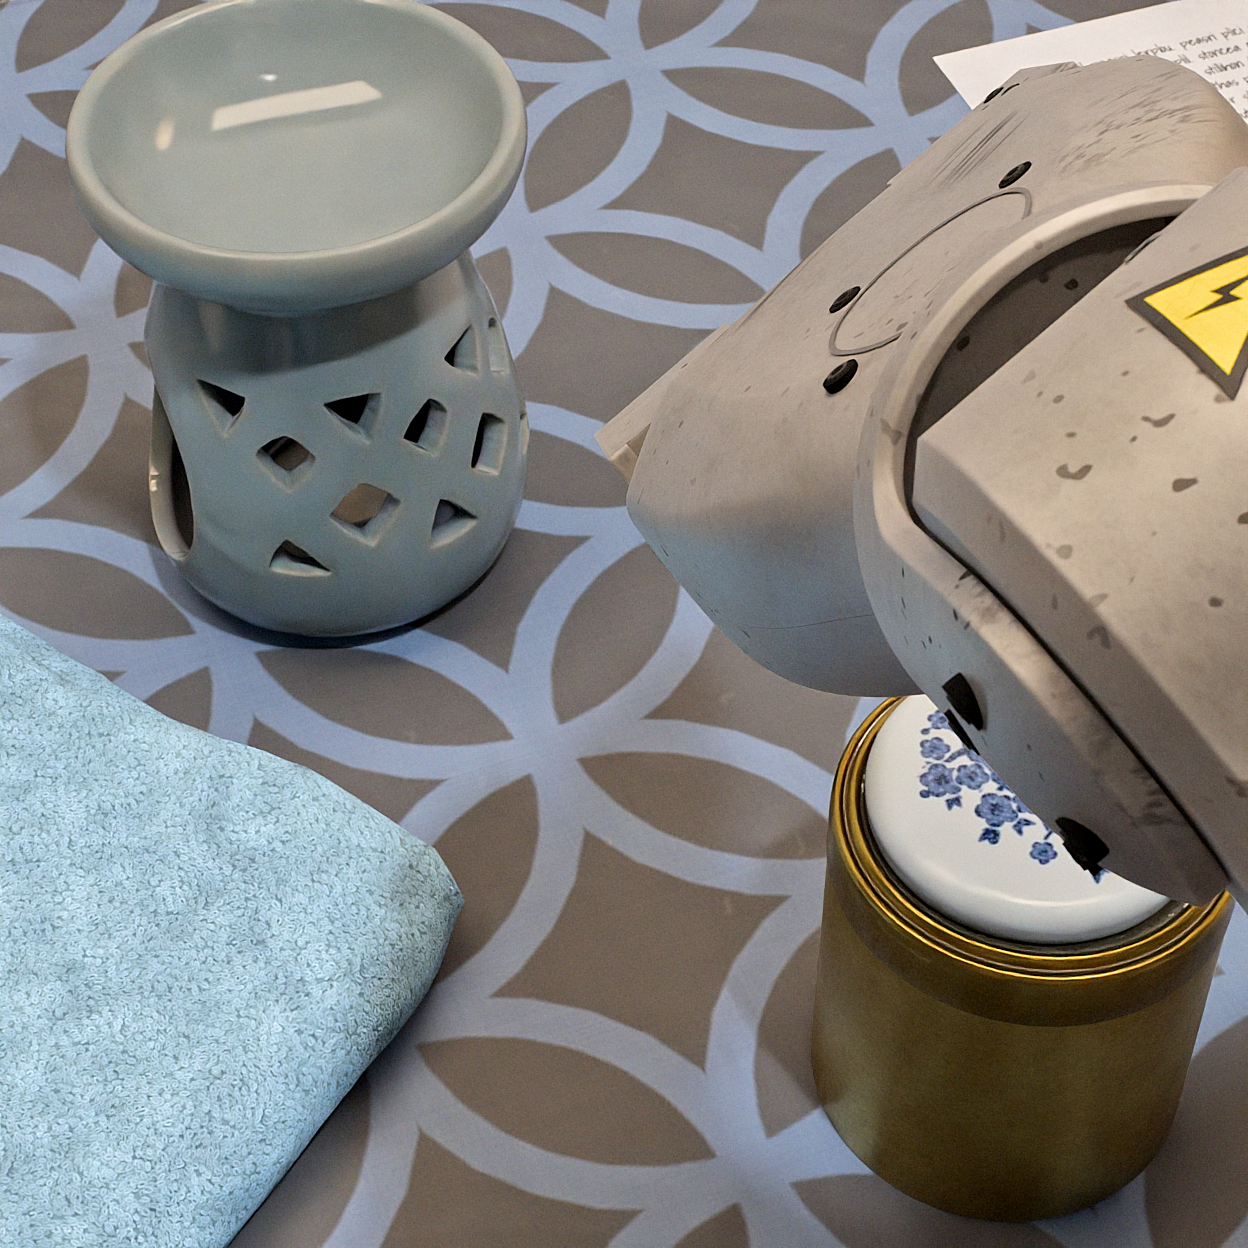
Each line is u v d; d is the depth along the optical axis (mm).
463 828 597
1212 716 201
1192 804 205
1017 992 472
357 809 559
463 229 551
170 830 555
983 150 313
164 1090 515
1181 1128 544
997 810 484
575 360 705
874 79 791
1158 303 214
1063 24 810
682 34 806
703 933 577
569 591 647
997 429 216
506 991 567
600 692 625
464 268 597
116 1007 528
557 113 779
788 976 570
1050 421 213
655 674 629
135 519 664
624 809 601
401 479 595
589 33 806
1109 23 810
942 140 386
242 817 554
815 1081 551
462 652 633
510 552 656
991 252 251
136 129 585
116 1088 515
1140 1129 519
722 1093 550
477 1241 526
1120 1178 530
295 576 605
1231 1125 545
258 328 572
